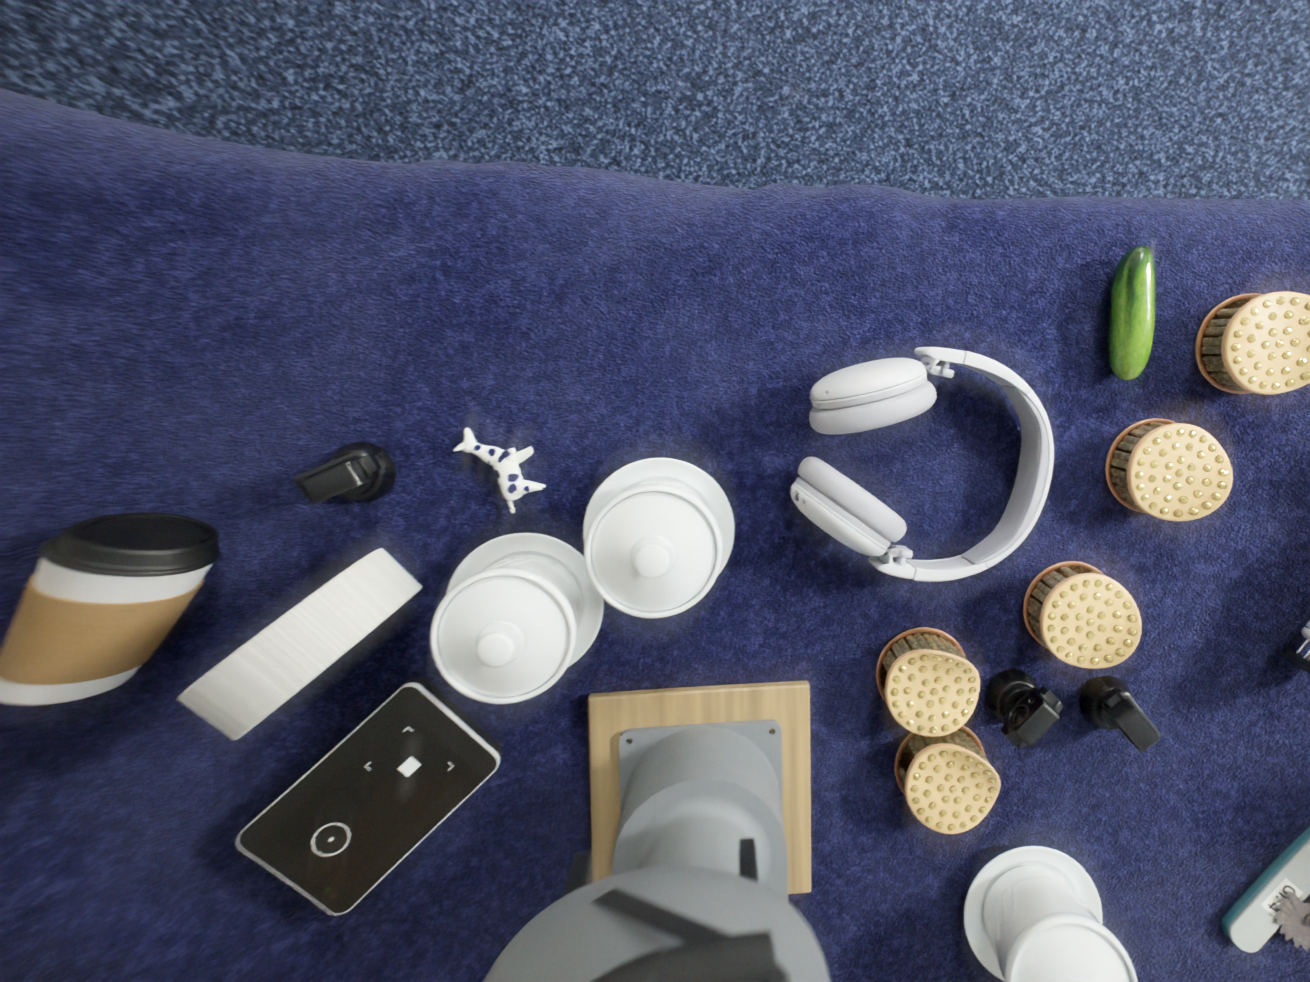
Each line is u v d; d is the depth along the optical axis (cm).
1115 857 65.9
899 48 117.6
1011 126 120.7
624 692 60.1
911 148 119.8
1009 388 57.3
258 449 55.8
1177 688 64.8
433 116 113.3
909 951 65.8
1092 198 60.4
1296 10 122.3
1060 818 65.4
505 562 54.3
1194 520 62.8
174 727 57.6
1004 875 64.1
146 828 58.7
